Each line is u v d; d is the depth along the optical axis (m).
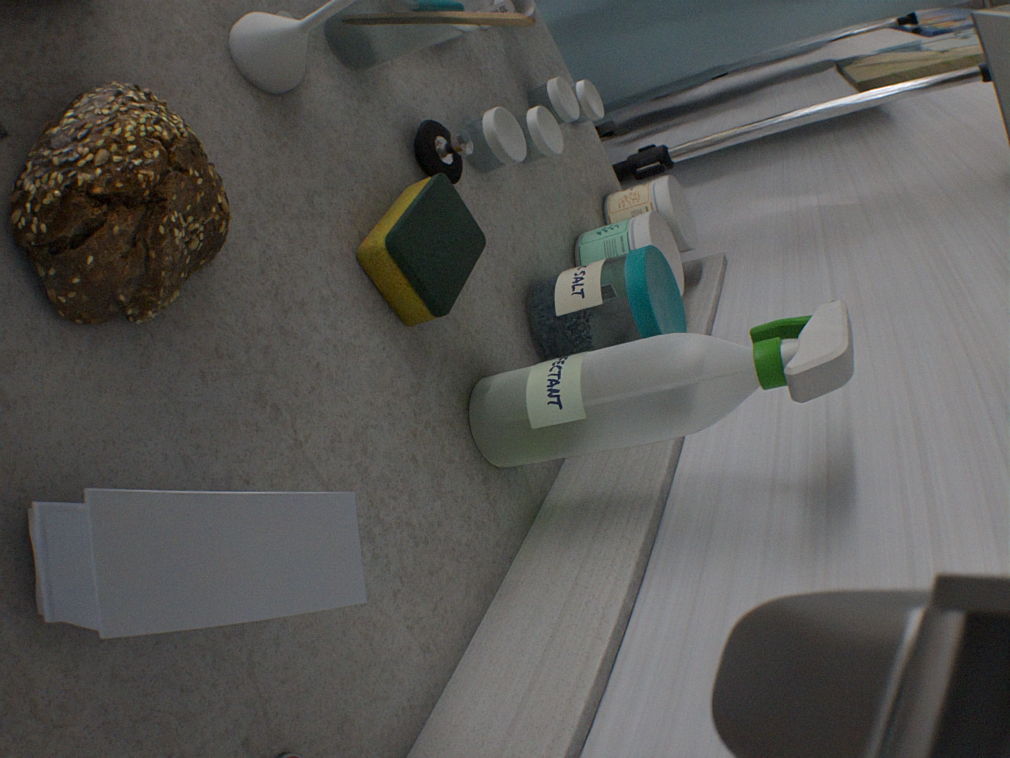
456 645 0.426
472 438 0.492
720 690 0.068
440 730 0.371
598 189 0.821
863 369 0.538
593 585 0.438
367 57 0.475
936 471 0.393
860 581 0.352
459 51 0.599
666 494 0.511
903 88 0.833
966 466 0.380
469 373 0.506
